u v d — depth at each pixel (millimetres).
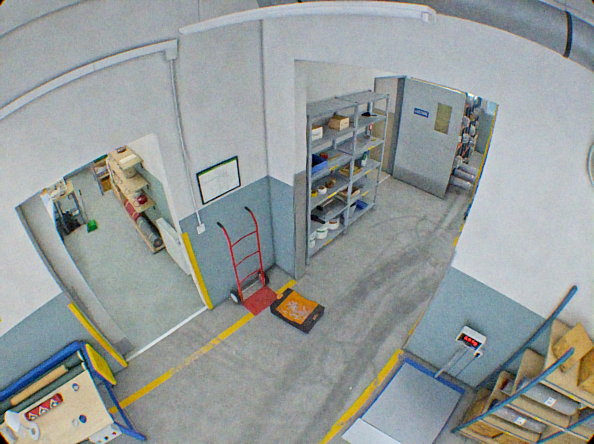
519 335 1618
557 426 847
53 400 1198
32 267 1365
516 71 1007
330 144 3662
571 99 802
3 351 1099
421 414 2051
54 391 1323
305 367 2648
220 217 2781
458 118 4157
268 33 2091
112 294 3277
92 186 5813
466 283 1884
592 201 902
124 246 4086
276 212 3261
